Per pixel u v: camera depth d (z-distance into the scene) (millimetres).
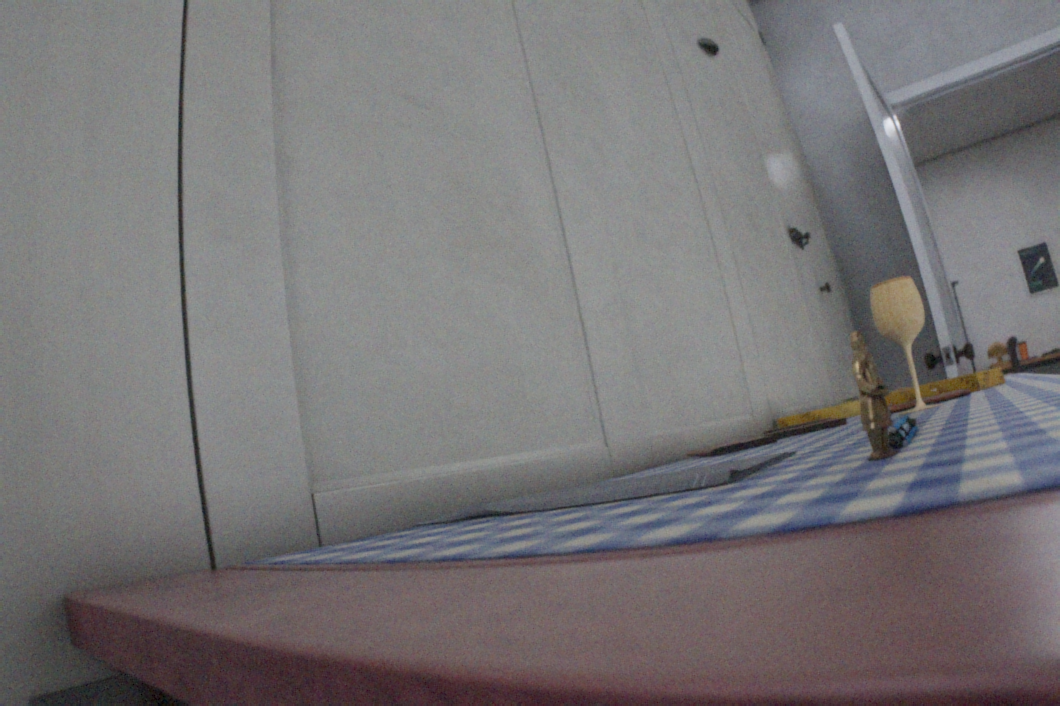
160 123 374
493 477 542
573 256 730
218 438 365
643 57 1127
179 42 395
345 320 471
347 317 473
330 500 416
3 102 296
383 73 566
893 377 2645
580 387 689
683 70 1282
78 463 296
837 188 2801
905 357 2612
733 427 985
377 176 530
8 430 271
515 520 365
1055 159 4835
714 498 276
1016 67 2299
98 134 339
